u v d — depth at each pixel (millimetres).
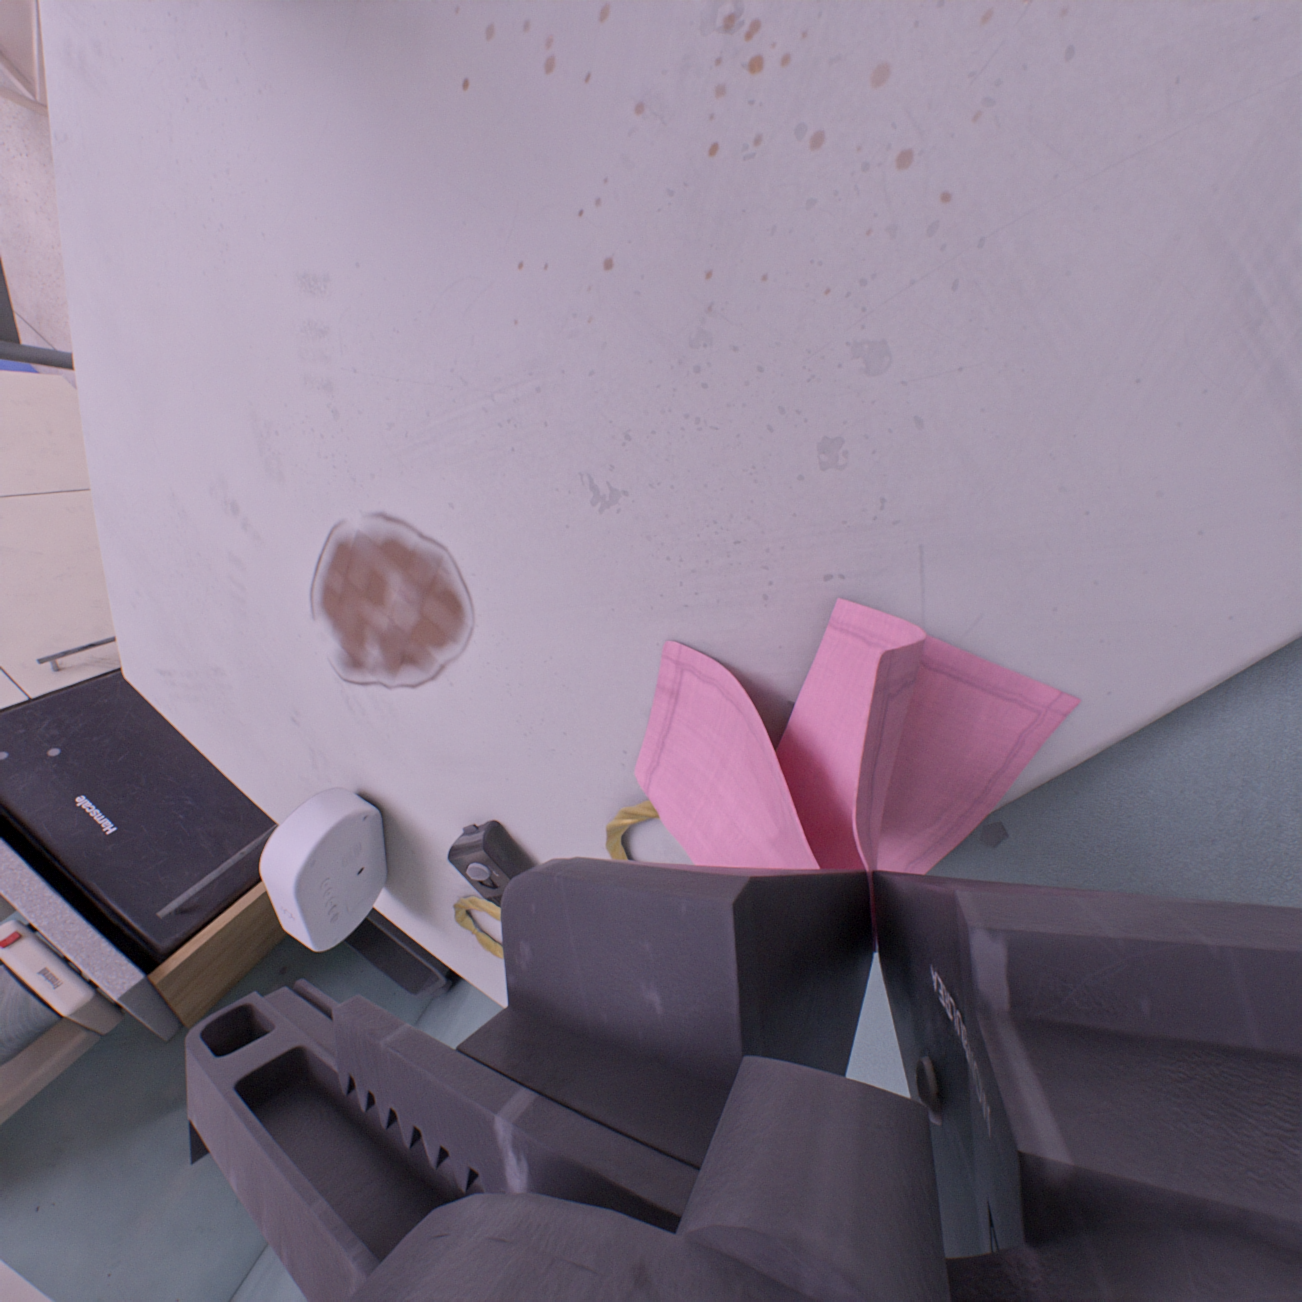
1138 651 130
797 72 100
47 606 771
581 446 163
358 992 1074
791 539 154
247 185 158
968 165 98
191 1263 645
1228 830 128
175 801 706
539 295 145
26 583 771
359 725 287
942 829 168
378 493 202
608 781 230
